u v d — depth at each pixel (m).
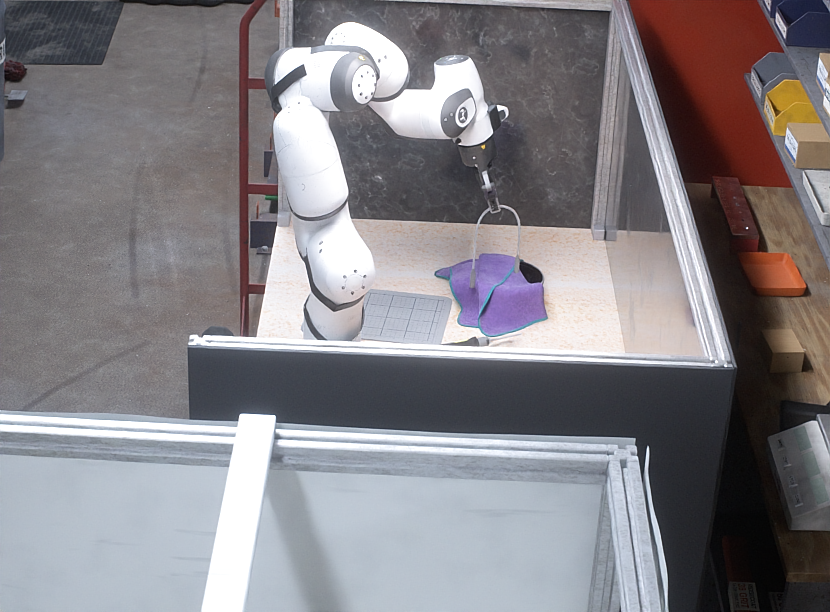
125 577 1.860
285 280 3.903
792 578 2.792
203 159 6.359
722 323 2.588
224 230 5.860
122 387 4.964
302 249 3.271
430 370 2.479
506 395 2.497
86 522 1.824
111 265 5.611
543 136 4.080
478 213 4.177
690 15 4.156
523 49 3.979
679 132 4.301
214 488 1.797
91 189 6.105
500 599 1.856
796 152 3.493
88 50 7.289
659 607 1.521
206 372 2.487
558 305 3.851
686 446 2.533
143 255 5.680
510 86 4.022
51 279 5.513
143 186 6.140
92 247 5.717
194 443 1.727
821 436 3.019
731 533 3.597
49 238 5.763
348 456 1.729
